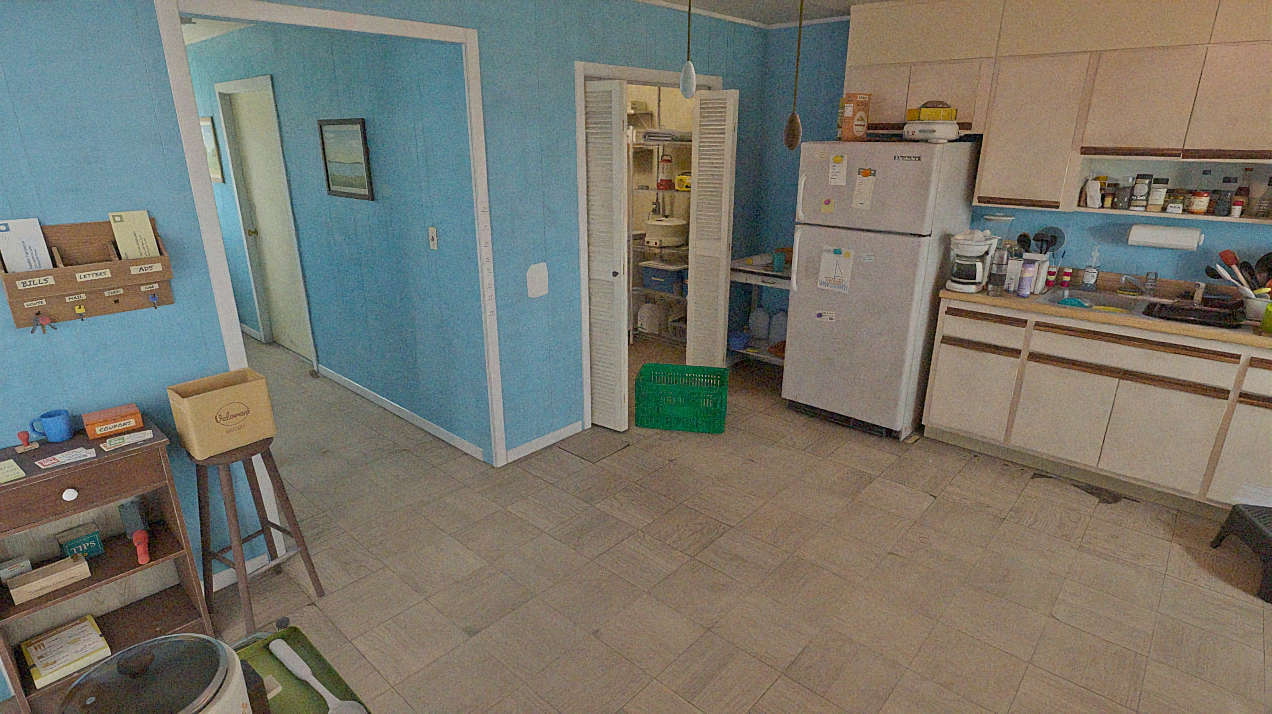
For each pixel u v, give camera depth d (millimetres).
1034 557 2784
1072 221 3595
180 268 2260
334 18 2441
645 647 2299
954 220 3662
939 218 3466
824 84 4344
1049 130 3296
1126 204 3262
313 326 4829
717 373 4170
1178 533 2946
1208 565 2725
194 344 2343
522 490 3314
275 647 1148
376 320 4101
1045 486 3347
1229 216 3023
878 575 2673
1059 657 2248
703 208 4373
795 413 4229
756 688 2127
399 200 3564
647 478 3431
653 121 5369
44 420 2009
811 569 2711
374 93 3477
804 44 4369
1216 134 2883
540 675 2179
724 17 4119
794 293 3955
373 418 4152
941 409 3706
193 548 2489
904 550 2834
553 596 2553
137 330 2206
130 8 2009
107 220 2077
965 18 3444
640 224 5732
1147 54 2975
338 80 3706
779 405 4353
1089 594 2557
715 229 4360
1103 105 3129
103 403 2179
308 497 3246
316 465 3561
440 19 2761
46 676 1986
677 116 5198
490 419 3462
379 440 3853
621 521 3049
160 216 2185
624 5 3505
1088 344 3148
